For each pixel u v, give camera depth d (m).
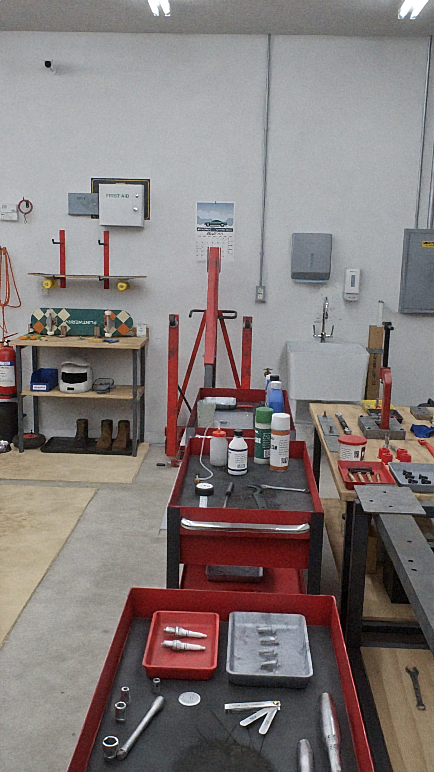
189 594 1.549
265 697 1.300
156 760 1.136
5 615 3.186
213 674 1.350
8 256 5.666
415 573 1.878
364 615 2.833
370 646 2.650
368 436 3.376
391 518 2.248
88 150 5.517
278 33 5.269
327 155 5.448
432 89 5.326
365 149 5.428
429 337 5.680
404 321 5.664
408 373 5.743
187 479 2.462
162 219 5.593
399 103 5.354
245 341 5.181
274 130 5.430
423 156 5.420
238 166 5.492
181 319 5.738
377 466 2.911
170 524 2.035
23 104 5.472
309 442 5.583
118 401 5.891
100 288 5.718
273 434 2.547
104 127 5.479
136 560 3.772
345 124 5.399
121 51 5.368
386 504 2.350
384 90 5.341
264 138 5.444
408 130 5.388
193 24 5.097
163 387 5.852
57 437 5.912
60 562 3.728
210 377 5.114
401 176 5.454
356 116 5.385
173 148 5.487
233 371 5.631
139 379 5.847
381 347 5.587
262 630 1.504
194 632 1.480
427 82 5.280
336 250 5.581
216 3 4.630
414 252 5.462
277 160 5.471
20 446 5.550
